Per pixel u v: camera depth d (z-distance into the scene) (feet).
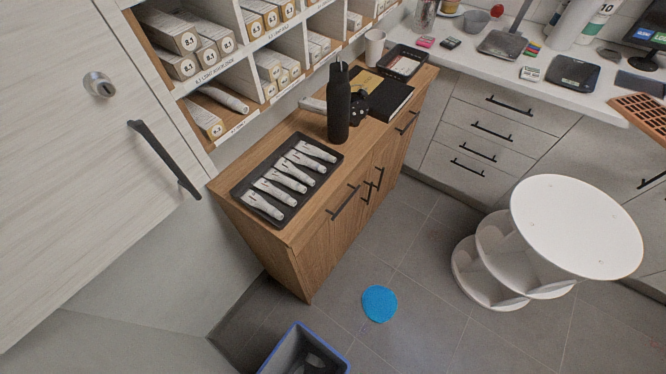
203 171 1.587
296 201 2.430
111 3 0.891
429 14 4.005
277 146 2.899
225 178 2.669
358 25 2.477
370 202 4.703
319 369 4.316
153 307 2.914
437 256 5.340
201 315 3.859
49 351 1.570
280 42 2.127
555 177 3.734
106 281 2.257
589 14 3.466
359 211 4.318
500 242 3.792
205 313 3.926
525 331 4.598
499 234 3.799
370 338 4.562
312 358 4.385
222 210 3.060
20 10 0.745
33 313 1.185
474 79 3.866
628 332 4.575
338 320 4.719
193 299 3.481
